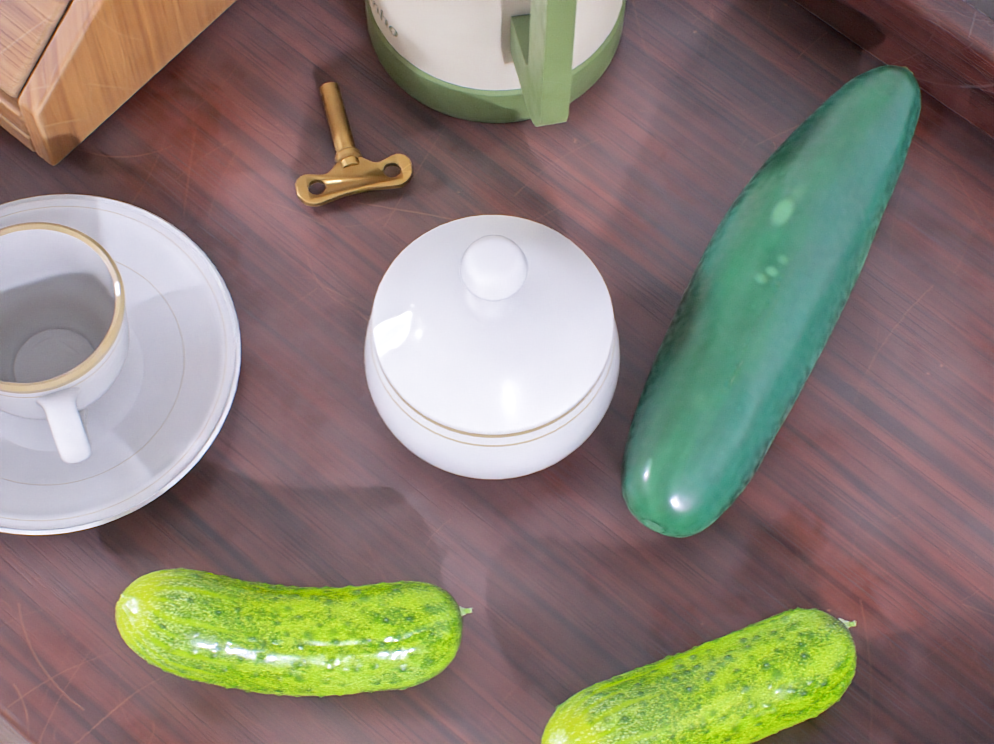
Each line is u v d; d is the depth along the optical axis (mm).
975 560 785
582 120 861
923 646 772
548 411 735
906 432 806
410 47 833
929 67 850
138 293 817
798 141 799
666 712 716
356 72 870
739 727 728
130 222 820
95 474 784
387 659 735
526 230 758
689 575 782
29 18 806
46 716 758
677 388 759
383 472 798
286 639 731
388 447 802
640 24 880
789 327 769
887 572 783
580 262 756
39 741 755
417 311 738
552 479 797
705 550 786
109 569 781
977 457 802
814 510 793
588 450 802
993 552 787
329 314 825
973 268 835
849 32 870
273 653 730
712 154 855
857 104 802
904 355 819
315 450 801
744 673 729
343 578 780
